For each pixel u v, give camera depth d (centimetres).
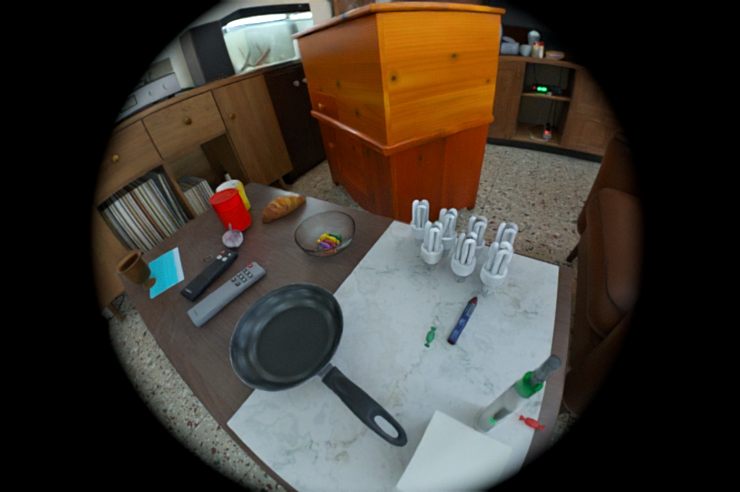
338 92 103.3
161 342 45.4
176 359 42.3
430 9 63.7
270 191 89.1
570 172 153.4
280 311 47.9
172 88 94.2
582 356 49.3
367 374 37.4
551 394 31.0
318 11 191.0
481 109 97.0
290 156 175.0
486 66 86.0
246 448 30.6
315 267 56.9
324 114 131.3
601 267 48.1
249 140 133.6
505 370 34.8
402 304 46.3
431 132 90.9
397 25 64.1
